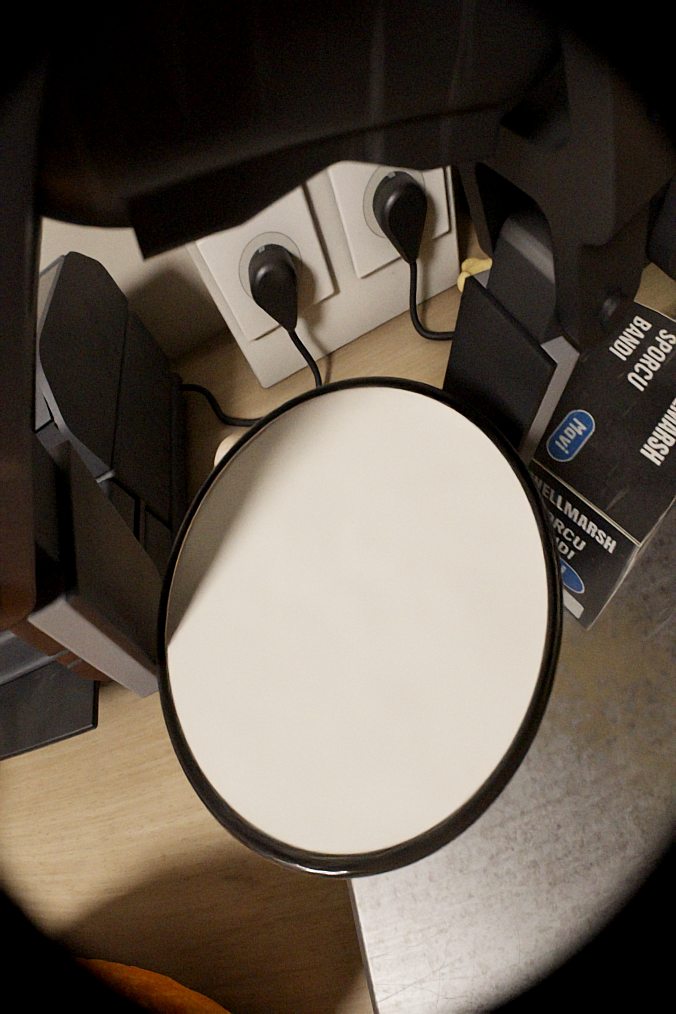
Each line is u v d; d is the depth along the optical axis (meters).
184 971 0.209
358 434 0.071
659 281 0.295
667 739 0.139
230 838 0.238
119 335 0.332
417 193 0.268
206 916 0.221
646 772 0.137
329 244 0.313
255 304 0.323
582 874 0.131
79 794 0.284
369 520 0.063
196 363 0.461
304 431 0.075
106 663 0.058
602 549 0.125
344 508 0.065
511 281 0.063
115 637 0.054
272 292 0.293
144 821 0.259
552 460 0.128
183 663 0.064
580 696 0.157
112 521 0.066
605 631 0.164
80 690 0.245
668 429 0.117
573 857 0.135
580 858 0.134
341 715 0.052
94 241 0.371
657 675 0.150
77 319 0.278
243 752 0.054
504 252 0.062
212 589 0.068
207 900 0.225
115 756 0.288
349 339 0.379
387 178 0.275
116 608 0.056
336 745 0.051
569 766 0.149
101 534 0.059
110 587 0.056
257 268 0.282
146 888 0.239
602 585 0.136
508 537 0.054
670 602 0.159
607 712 0.152
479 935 0.135
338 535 0.064
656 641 0.155
